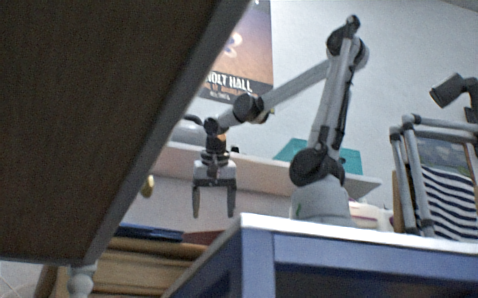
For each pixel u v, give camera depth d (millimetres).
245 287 605
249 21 2379
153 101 520
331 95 990
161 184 1860
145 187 771
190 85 486
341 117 1019
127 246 1162
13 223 776
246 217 647
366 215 1717
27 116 539
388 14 2779
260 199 1981
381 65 2576
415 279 709
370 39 2634
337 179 1001
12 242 841
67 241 842
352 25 1020
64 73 481
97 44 448
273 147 2113
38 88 499
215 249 715
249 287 607
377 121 2393
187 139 1749
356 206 1719
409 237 717
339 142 1023
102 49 454
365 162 2255
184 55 462
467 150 2473
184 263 1198
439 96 1305
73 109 530
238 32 2323
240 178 1894
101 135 572
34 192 689
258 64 2282
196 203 1299
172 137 1733
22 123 550
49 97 512
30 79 487
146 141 571
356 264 672
